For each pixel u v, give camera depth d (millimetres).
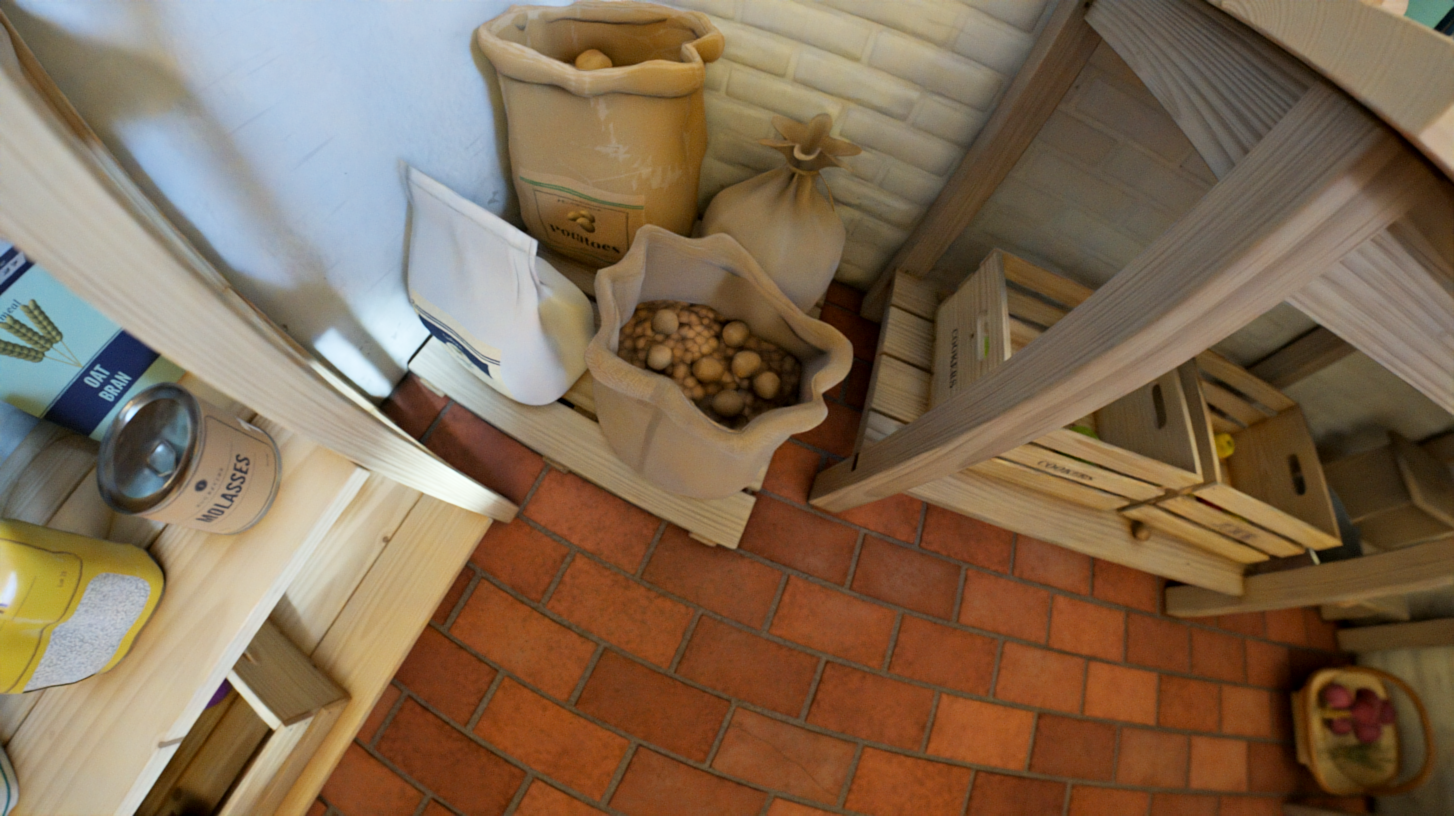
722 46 644
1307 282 133
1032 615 573
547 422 724
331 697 334
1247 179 154
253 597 189
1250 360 606
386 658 404
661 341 579
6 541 89
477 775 387
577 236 818
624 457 625
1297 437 442
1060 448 462
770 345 600
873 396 671
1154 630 517
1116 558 484
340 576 459
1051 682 487
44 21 159
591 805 382
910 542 676
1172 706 411
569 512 676
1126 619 544
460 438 730
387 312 684
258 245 421
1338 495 463
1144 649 496
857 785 409
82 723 96
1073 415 288
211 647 160
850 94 722
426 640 504
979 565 643
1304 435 430
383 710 421
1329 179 106
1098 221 640
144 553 173
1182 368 537
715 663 538
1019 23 515
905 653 548
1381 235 102
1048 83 493
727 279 581
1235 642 461
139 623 146
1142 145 523
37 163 67
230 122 342
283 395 187
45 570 101
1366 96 81
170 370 260
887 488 535
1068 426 634
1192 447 421
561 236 838
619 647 546
